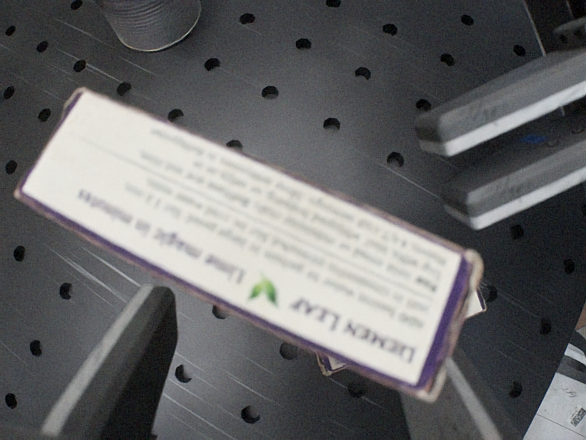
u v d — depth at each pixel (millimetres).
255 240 62
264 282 61
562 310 241
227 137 264
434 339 59
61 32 283
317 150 262
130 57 277
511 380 233
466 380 72
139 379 73
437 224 252
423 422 82
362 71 279
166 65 275
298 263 62
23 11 289
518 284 245
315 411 232
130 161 65
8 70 278
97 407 57
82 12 286
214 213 63
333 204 64
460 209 92
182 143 66
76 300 245
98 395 59
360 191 257
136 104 269
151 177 65
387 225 64
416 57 275
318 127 265
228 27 280
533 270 246
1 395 232
